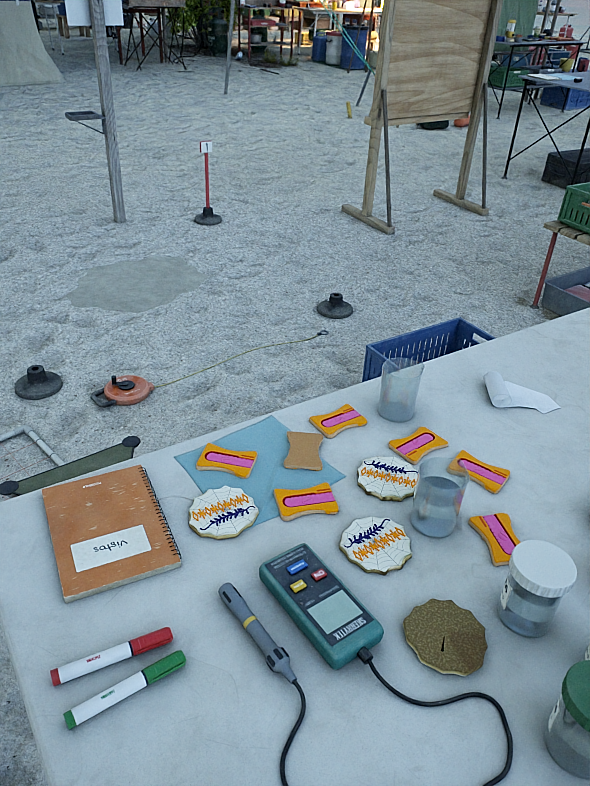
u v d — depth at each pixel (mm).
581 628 794
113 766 635
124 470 979
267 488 976
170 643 750
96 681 707
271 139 5949
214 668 727
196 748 653
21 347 2692
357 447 1069
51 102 6879
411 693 713
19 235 3719
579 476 1033
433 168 5363
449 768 648
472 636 764
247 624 757
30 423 2265
